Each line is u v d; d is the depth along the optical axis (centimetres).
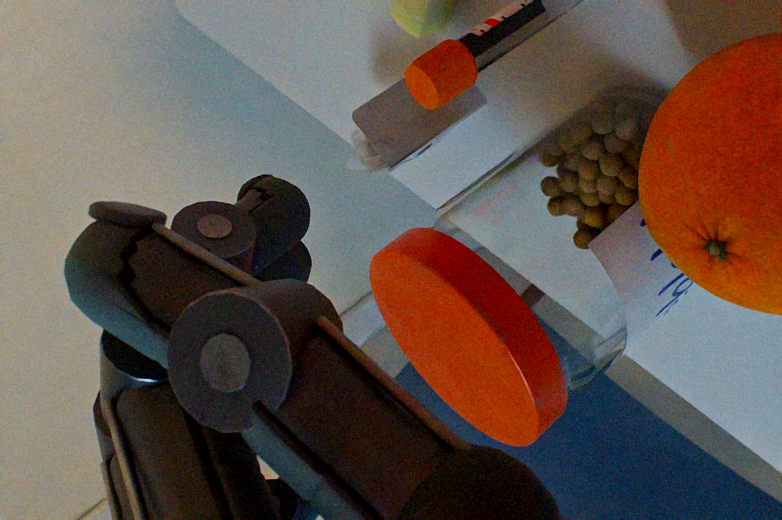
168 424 13.4
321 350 12.0
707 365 37.2
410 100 37.5
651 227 23.2
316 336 12.3
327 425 11.5
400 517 11.0
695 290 34.9
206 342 11.8
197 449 13.0
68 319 77.2
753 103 20.3
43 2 59.4
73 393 82.9
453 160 44.3
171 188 77.3
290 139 85.0
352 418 11.6
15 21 58.7
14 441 80.8
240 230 16.9
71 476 89.6
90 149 68.8
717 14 26.3
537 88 35.4
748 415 36.9
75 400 83.7
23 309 72.9
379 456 11.4
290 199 18.2
